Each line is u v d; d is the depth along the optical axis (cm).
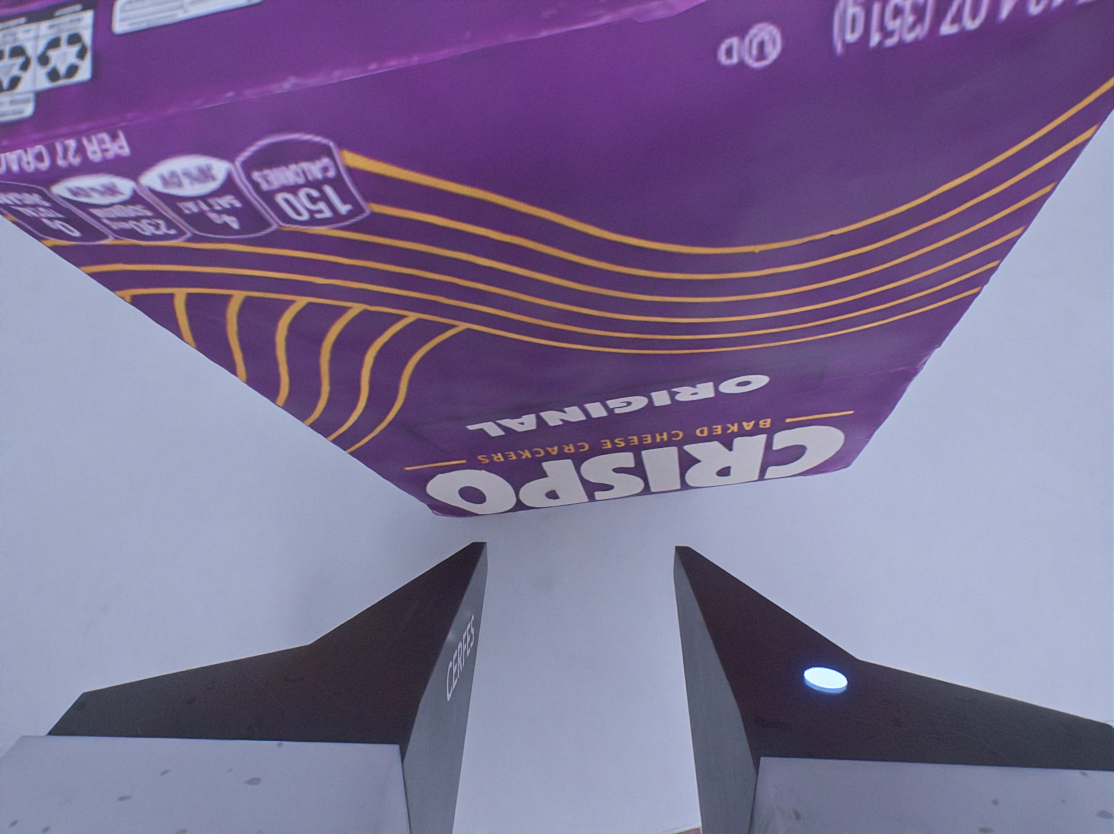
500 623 26.6
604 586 26.4
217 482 31.1
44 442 33.6
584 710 24.9
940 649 23.7
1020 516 24.8
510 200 10.0
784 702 7.8
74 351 35.5
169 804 6.4
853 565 25.1
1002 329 27.4
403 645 9.1
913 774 6.6
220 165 9.3
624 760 24.1
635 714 24.6
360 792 6.5
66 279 37.5
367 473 30.0
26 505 32.5
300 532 29.5
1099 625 23.1
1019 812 6.3
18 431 34.2
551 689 25.4
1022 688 22.9
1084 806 6.4
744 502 26.7
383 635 9.4
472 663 11.6
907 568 24.8
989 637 23.6
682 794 23.4
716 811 8.9
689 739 24.0
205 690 8.0
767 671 8.5
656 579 26.2
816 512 26.1
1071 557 24.0
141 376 34.1
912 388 27.2
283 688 8.1
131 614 29.5
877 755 7.1
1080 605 23.4
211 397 32.9
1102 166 29.3
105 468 32.5
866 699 7.9
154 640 28.8
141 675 28.4
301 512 29.8
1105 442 25.2
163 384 33.7
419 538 28.4
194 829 6.2
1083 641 23.0
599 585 26.5
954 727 7.4
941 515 25.3
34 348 36.0
